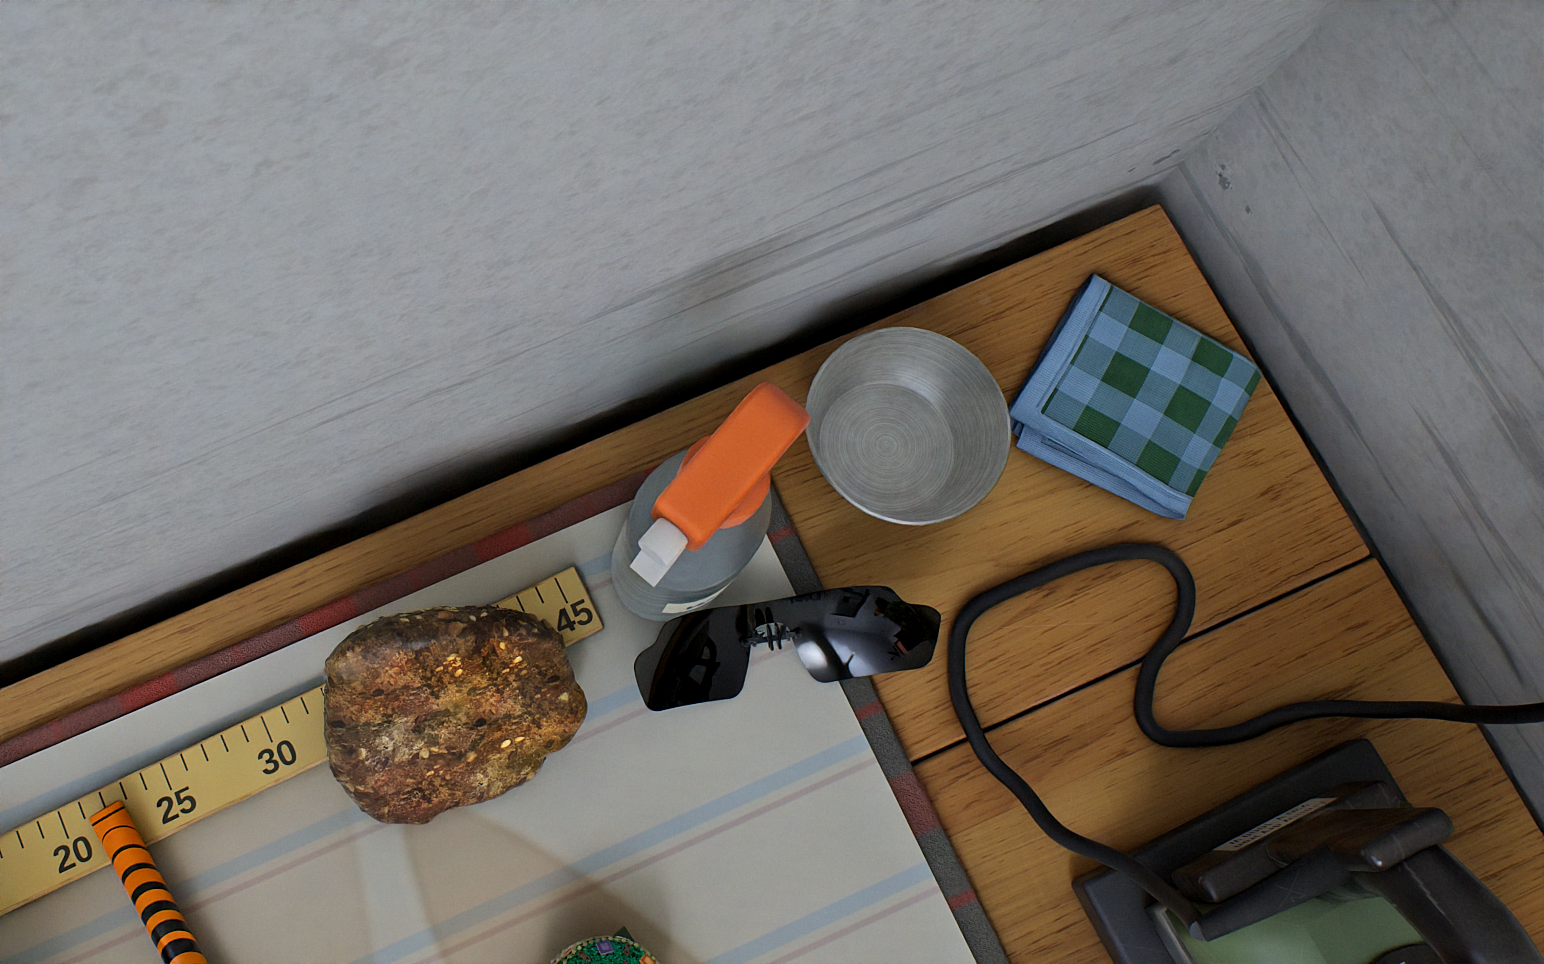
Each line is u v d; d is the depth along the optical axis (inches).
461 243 18.56
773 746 27.03
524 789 26.91
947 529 28.46
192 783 26.74
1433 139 23.98
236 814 26.88
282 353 19.55
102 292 15.71
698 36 15.89
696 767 26.96
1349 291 27.26
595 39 14.99
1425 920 20.96
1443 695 27.44
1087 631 27.88
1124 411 28.68
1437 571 27.99
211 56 12.45
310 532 29.26
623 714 27.24
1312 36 25.62
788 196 22.13
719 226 22.10
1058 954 26.34
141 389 18.69
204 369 18.94
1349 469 29.27
